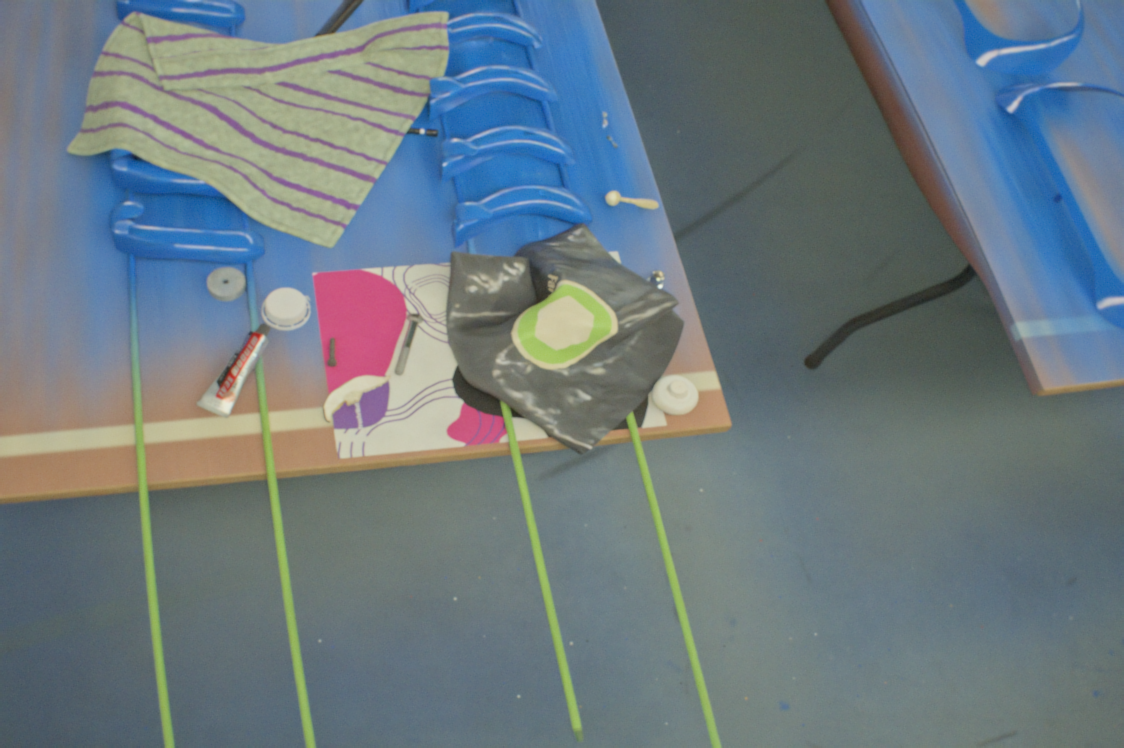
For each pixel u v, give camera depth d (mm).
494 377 1210
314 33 1456
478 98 1443
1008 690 1974
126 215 1209
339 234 1308
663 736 1845
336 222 1315
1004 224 1489
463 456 1214
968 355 2313
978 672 1982
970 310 2370
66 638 1759
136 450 1145
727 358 2213
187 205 1299
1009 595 2066
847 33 1711
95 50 1390
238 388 1183
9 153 1295
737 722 1875
